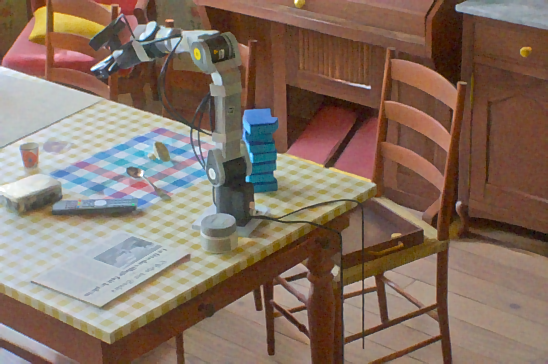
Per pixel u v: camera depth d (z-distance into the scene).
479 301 4.310
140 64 5.386
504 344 4.069
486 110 4.463
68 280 2.918
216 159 3.067
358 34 4.616
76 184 3.391
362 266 3.323
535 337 4.100
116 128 3.729
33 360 3.779
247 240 3.081
